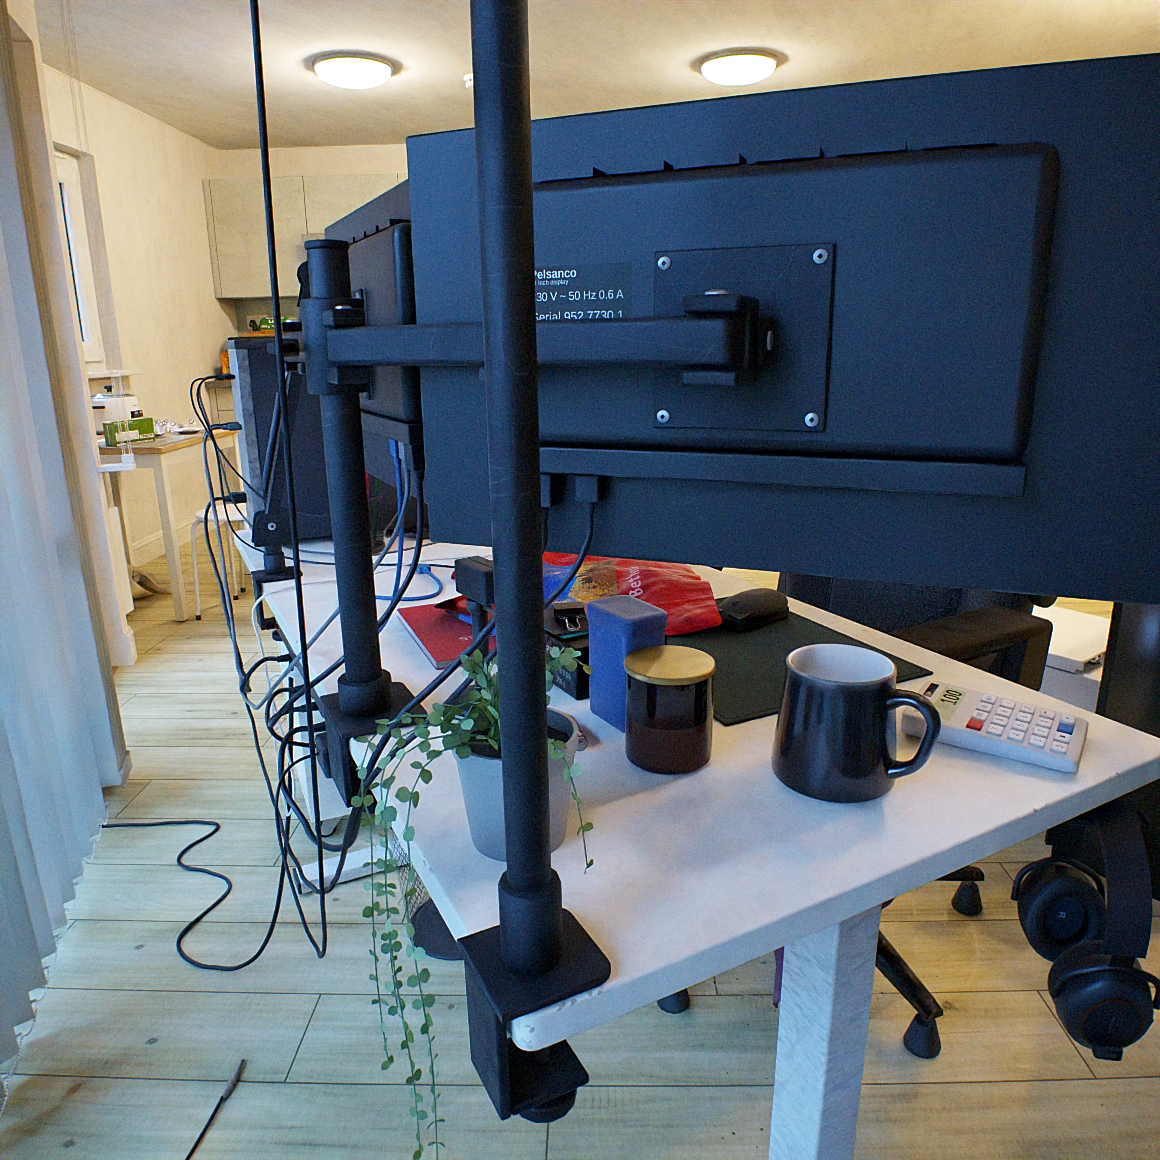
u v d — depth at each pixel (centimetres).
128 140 436.6
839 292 52.2
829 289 51.8
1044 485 53.2
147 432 350.6
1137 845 68.0
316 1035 140.6
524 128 36.3
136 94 416.2
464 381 67.3
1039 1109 123.7
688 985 50.2
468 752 55.5
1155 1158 115.1
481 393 67.0
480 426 67.8
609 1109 126.1
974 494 52.3
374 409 91.5
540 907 45.9
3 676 147.7
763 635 101.5
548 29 344.2
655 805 65.7
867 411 53.4
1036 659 136.9
